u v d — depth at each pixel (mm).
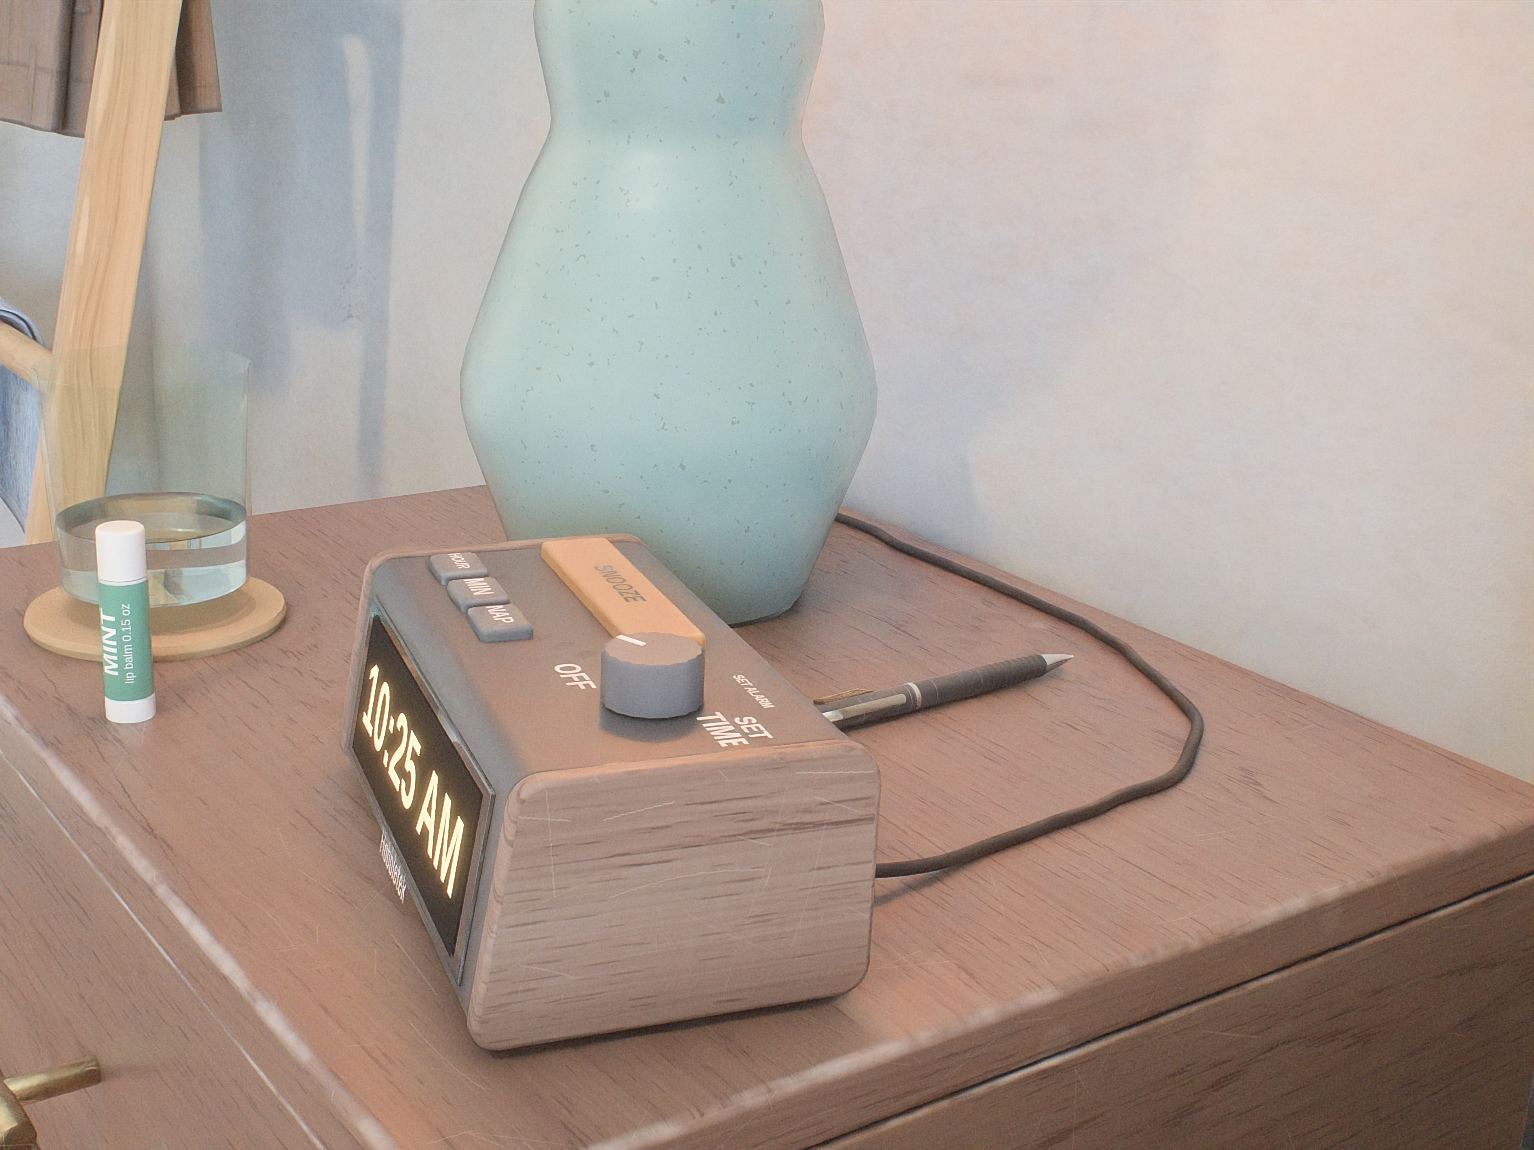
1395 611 759
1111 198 850
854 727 691
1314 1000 593
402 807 549
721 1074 475
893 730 689
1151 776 660
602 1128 452
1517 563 712
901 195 965
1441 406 729
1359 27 734
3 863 724
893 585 847
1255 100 779
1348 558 774
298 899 552
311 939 530
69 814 624
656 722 497
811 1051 487
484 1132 448
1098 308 866
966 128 920
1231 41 785
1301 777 664
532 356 737
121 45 1154
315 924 538
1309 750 688
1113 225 852
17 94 1356
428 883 516
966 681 717
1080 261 871
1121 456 868
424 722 535
